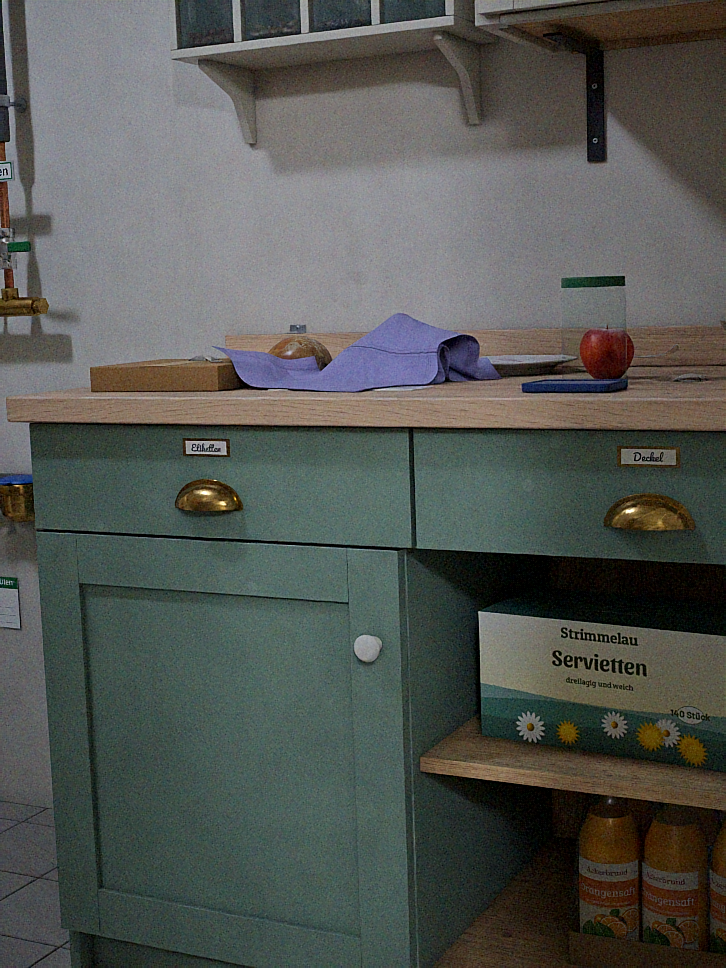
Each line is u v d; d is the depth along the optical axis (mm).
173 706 1959
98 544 1969
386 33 2109
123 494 1939
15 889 2444
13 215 2676
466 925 2003
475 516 1715
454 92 2262
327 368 2055
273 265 2446
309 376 2104
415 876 1842
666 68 2113
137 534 1959
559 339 2218
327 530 1807
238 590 1878
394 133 2317
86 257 2615
